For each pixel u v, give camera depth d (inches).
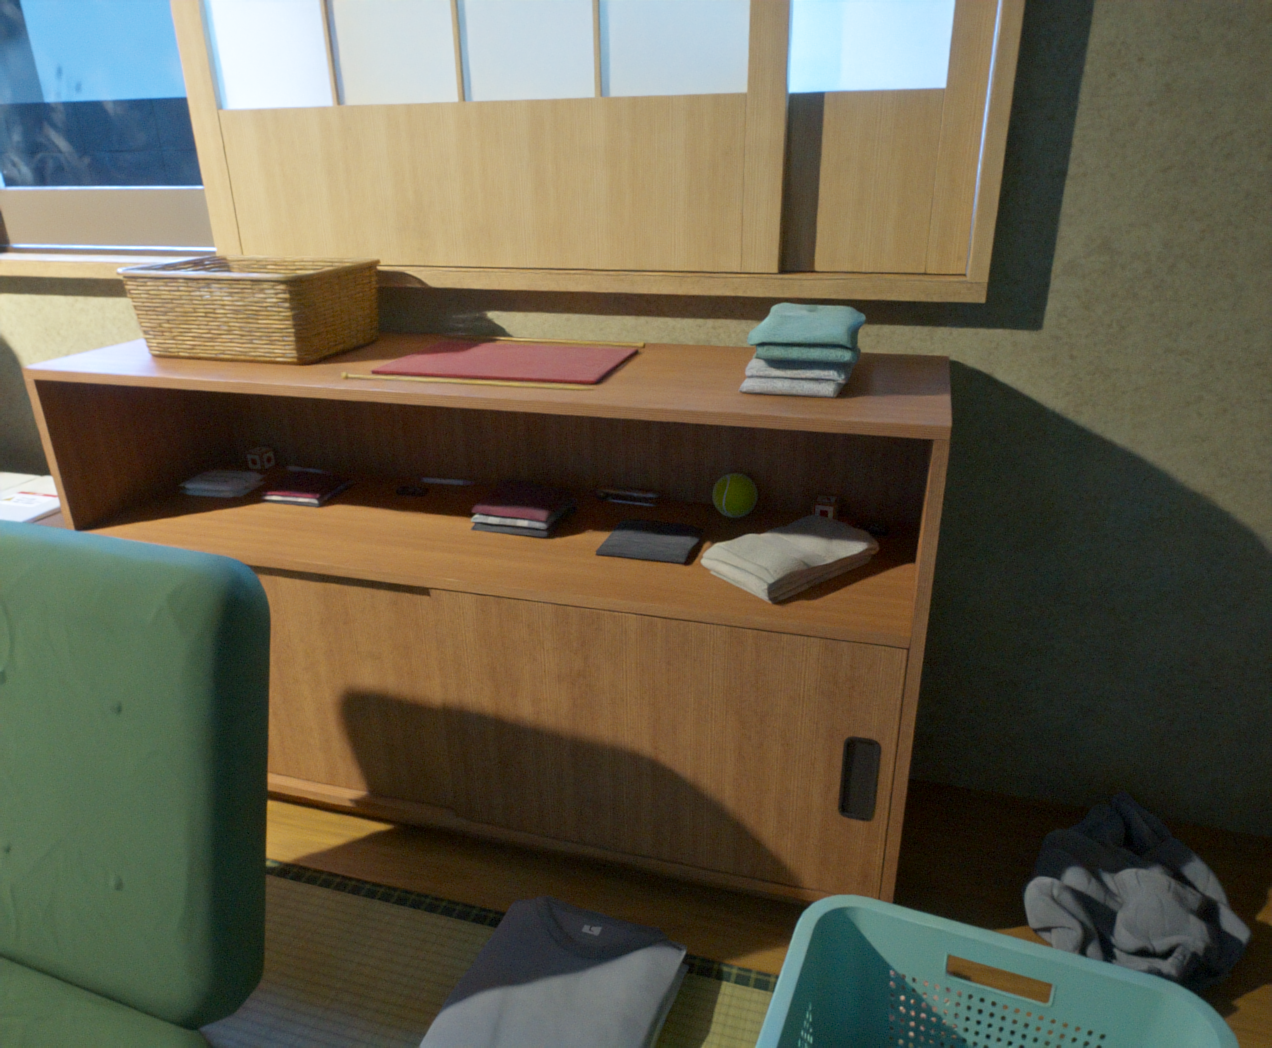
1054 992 34.18
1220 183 42.53
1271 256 43.04
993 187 43.60
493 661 47.28
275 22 51.39
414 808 53.34
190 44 52.81
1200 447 47.01
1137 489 48.66
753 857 47.24
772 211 47.13
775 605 42.84
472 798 51.43
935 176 45.50
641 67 46.79
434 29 49.04
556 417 56.18
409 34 49.52
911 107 44.63
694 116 46.52
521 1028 40.60
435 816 52.72
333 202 54.02
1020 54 42.87
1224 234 43.24
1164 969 42.62
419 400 42.58
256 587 37.44
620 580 45.59
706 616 42.54
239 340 48.33
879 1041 37.78
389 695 51.14
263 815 39.00
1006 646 54.09
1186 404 46.45
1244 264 43.47
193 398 59.96
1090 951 44.00
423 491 57.27
